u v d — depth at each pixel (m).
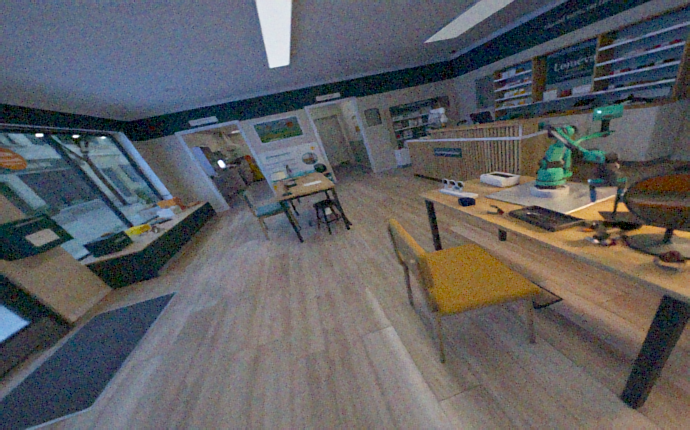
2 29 1.458
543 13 3.262
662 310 0.604
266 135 4.824
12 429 1.222
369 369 1.133
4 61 1.785
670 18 2.333
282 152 4.997
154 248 2.722
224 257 2.767
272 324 1.557
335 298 1.671
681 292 0.542
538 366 0.993
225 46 2.326
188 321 1.771
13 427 1.232
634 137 2.641
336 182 5.566
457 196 1.412
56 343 1.856
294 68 3.497
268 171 5.085
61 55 1.869
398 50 3.746
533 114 3.953
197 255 3.007
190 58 2.419
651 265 0.632
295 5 1.890
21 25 1.460
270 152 4.942
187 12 1.684
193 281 2.361
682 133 2.585
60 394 1.371
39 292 1.976
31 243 1.878
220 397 1.156
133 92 3.028
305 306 1.657
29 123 2.524
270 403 1.079
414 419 0.909
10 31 1.490
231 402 1.121
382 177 5.063
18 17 1.391
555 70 3.377
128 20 1.631
